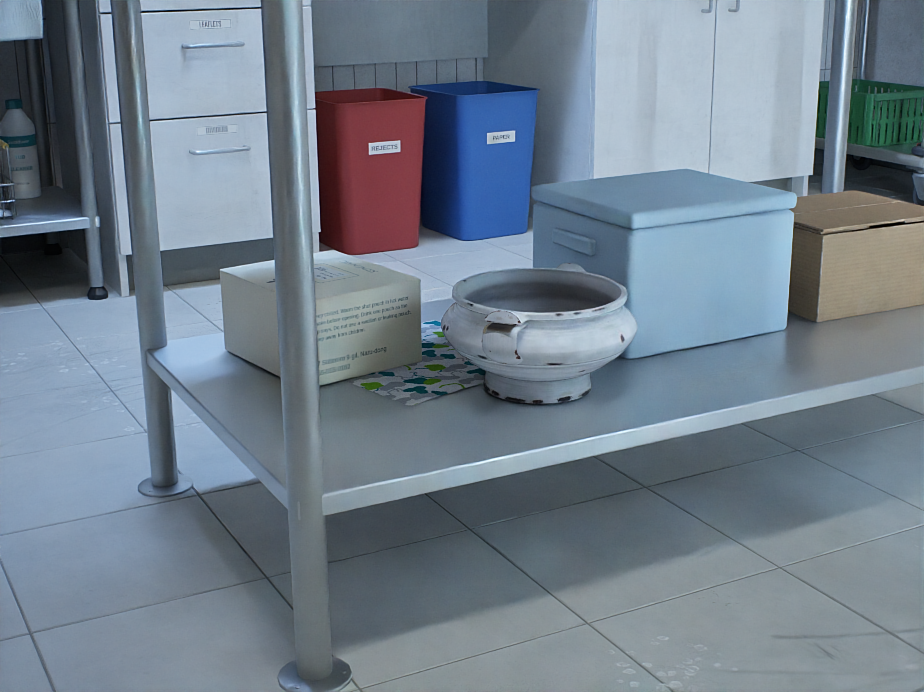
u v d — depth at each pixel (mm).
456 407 1630
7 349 2643
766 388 1687
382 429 1559
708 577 1666
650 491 1928
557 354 1558
